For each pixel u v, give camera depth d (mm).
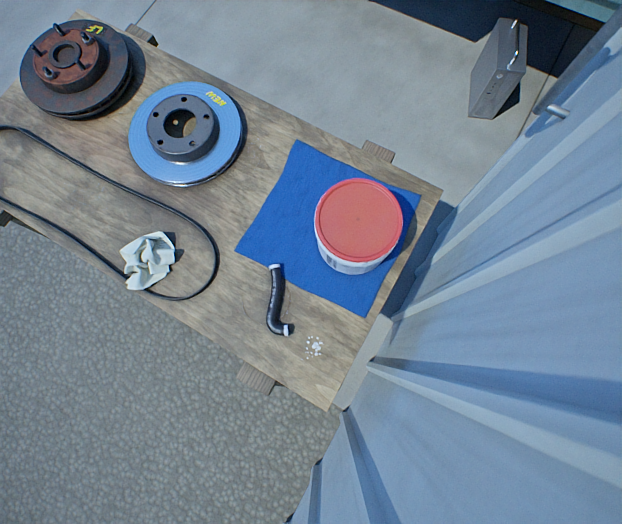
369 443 842
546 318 392
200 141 897
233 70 1893
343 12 1961
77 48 940
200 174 909
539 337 386
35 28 1997
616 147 445
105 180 935
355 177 923
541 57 1857
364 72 1867
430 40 1902
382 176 924
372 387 1192
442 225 1553
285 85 1862
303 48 1913
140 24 1982
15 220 995
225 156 919
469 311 652
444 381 530
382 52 1893
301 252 881
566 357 326
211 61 1911
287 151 948
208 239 881
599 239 374
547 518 254
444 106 1806
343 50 1903
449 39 1900
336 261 786
